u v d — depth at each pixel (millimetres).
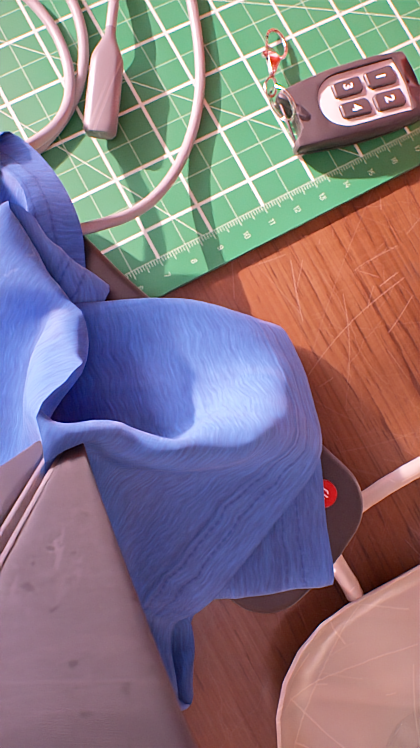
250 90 228
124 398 175
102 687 65
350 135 218
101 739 58
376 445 222
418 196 233
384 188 232
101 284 178
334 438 221
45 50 223
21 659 69
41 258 167
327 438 221
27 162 180
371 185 229
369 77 220
